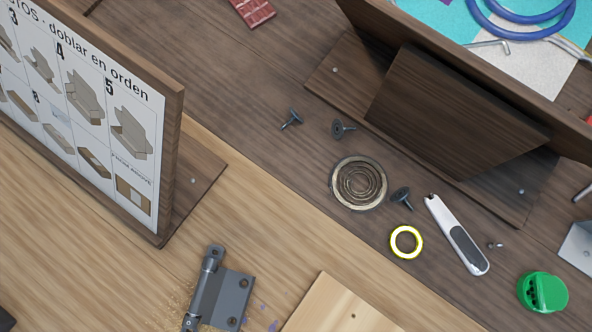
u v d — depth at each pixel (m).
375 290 0.606
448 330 0.591
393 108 0.566
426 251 0.620
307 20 0.727
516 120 0.418
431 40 0.381
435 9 0.729
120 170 0.532
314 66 0.703
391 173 0.653
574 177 0.651
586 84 0.694
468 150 0.532
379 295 0.604
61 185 0.649
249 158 0.660
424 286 0.607
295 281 0.609
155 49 0.713
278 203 0.640
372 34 0.659
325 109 0.682
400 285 0.607
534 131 0.414
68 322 0.594
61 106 0.514
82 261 0.617
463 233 0.614
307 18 0.728
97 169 0.574
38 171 0.655
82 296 0.604
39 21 0.418
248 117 0.678
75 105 0.490
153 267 0.615
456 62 0.405
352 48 0.699
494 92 0.440
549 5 0.728
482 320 0.594
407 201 0.628
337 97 0.675
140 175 0.507
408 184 0.648
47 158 0.627
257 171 0.654
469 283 0.608
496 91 0.425
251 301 0.602
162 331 0.591
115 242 0.625
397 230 0.620
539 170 0.641
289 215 0.635
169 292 0.605
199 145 0.653
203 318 0.567
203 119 0.678
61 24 0.399
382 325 0.578
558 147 0.559
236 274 0.591
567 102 0.685
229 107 0.683
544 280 0.587
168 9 0.734
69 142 0.572
